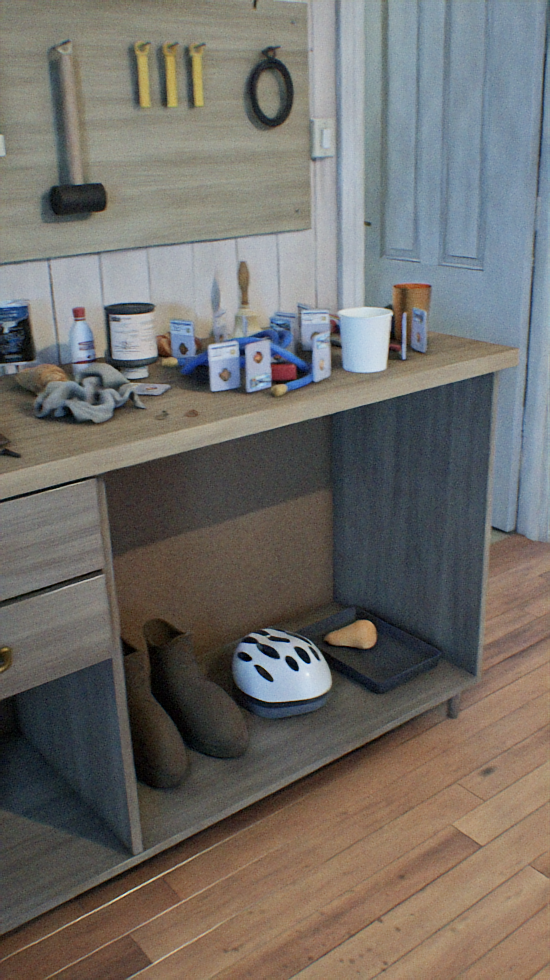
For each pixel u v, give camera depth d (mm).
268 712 1961
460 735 2087
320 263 2156
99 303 1841
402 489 2137
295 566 2332
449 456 1995
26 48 1601
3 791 1767
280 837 1801
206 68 1824
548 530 3018
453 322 3063
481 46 2717
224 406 1488
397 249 3211
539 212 2740
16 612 1307
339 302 2213
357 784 1941
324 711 1986
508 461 3011
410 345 1856
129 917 1622
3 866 1581
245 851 1768
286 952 1542
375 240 3270
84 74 1677
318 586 2402
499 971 1491
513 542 3041
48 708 1761
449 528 2048
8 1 1561
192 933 1585
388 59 3033
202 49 1807
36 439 1356
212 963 1525
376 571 2282
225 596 2215
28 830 1664
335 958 1527
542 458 2947
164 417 1441
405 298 1811
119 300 1866
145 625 1941
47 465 1258
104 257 1820
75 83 1672
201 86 1800
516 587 2746
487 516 1956
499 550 2987
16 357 1666
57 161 1691
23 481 1243
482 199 2860
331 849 1766
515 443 2984
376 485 2205
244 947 1555
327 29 1995
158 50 1752
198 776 1796
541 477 2972
